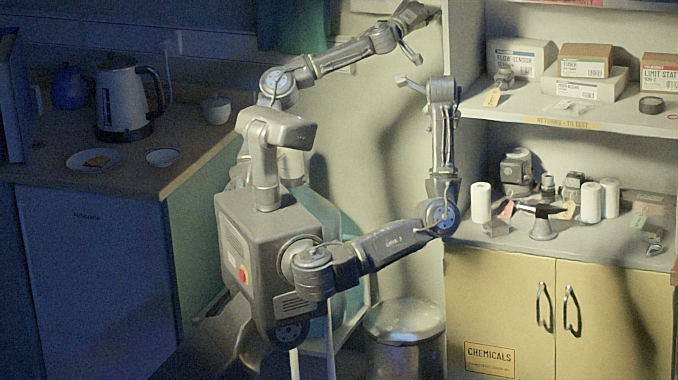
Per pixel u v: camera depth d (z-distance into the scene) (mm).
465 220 3986
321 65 3745
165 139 4262
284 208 3398
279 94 3710
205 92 4458
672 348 3782
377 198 4407
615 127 3659
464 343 4031
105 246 4143
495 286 3916
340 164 4409
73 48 4627
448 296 3989
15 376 4484
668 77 3784
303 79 3741
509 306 3924
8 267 4304
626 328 3809
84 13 4554
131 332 4240
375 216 4437
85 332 4313
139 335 4232
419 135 4260
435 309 4330
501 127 4112
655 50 3838
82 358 4363
